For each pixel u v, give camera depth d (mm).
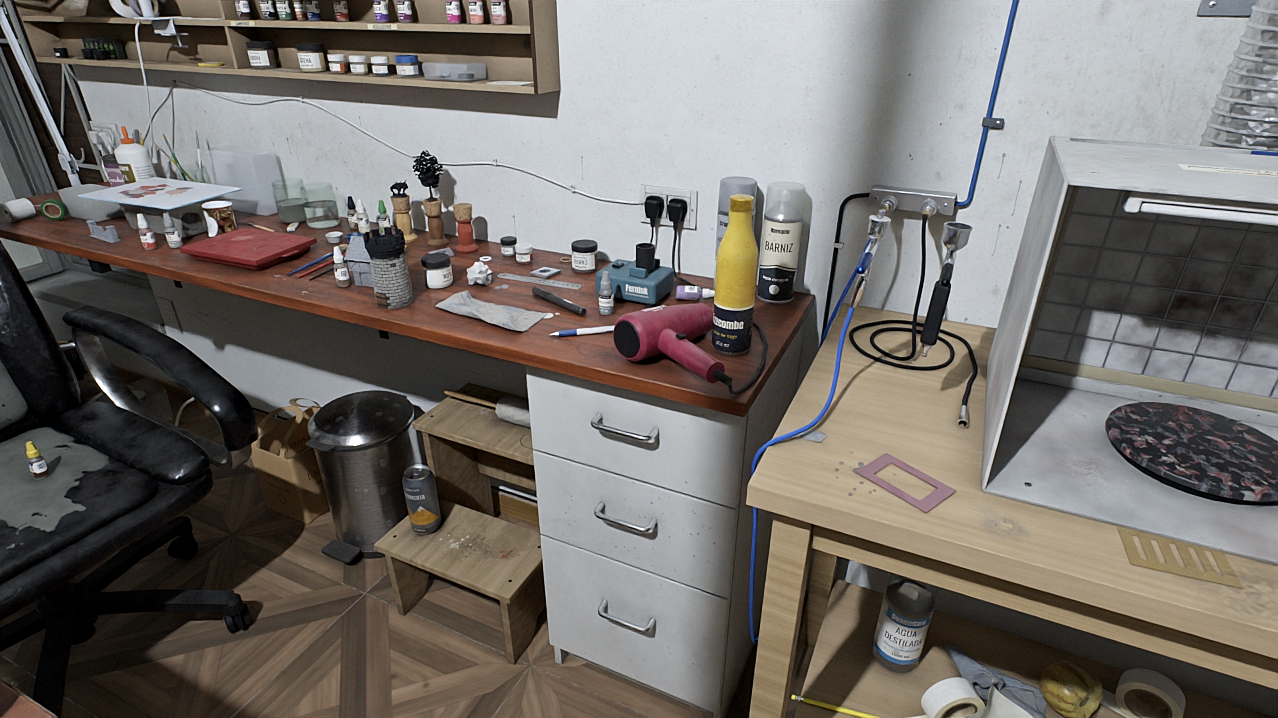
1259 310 828
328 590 1673
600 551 1244
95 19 1672
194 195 1548
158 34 1706
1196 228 820
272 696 1419
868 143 1117
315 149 1652
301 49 1449
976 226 1101
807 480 774
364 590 1674
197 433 2276
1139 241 850
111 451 1393
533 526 1879
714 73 1174
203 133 1800
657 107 1243
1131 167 701
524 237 1497
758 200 1237
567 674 1467
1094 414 892
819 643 1323
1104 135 979
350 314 1195
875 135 1108
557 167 1386
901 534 710
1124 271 870
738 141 1207
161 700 1410
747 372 998
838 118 1120
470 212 1436
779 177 1203
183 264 1396
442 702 1408
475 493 1768
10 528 1186
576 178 1378
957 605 1425
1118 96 953
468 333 1112
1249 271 816
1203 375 882
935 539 695
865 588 1448
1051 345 945
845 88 1097
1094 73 954
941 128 1063
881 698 1219
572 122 1329
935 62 1029
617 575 1253
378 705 1401
